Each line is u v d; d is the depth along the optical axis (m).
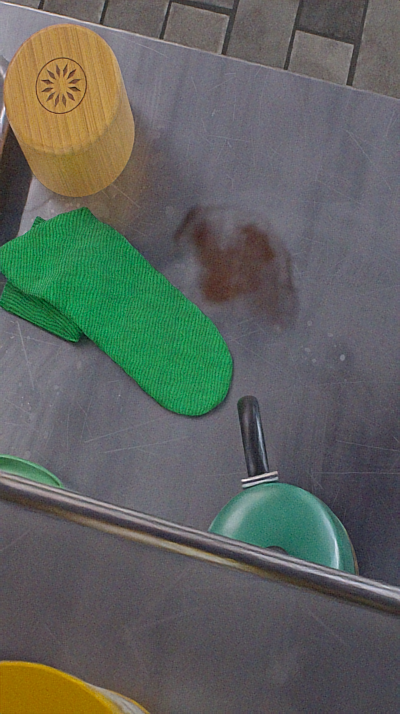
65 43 0.873
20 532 0.449
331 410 0.884
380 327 0.893
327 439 0.880
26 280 0.902
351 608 0.437
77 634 0.441
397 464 0.873
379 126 0.923
